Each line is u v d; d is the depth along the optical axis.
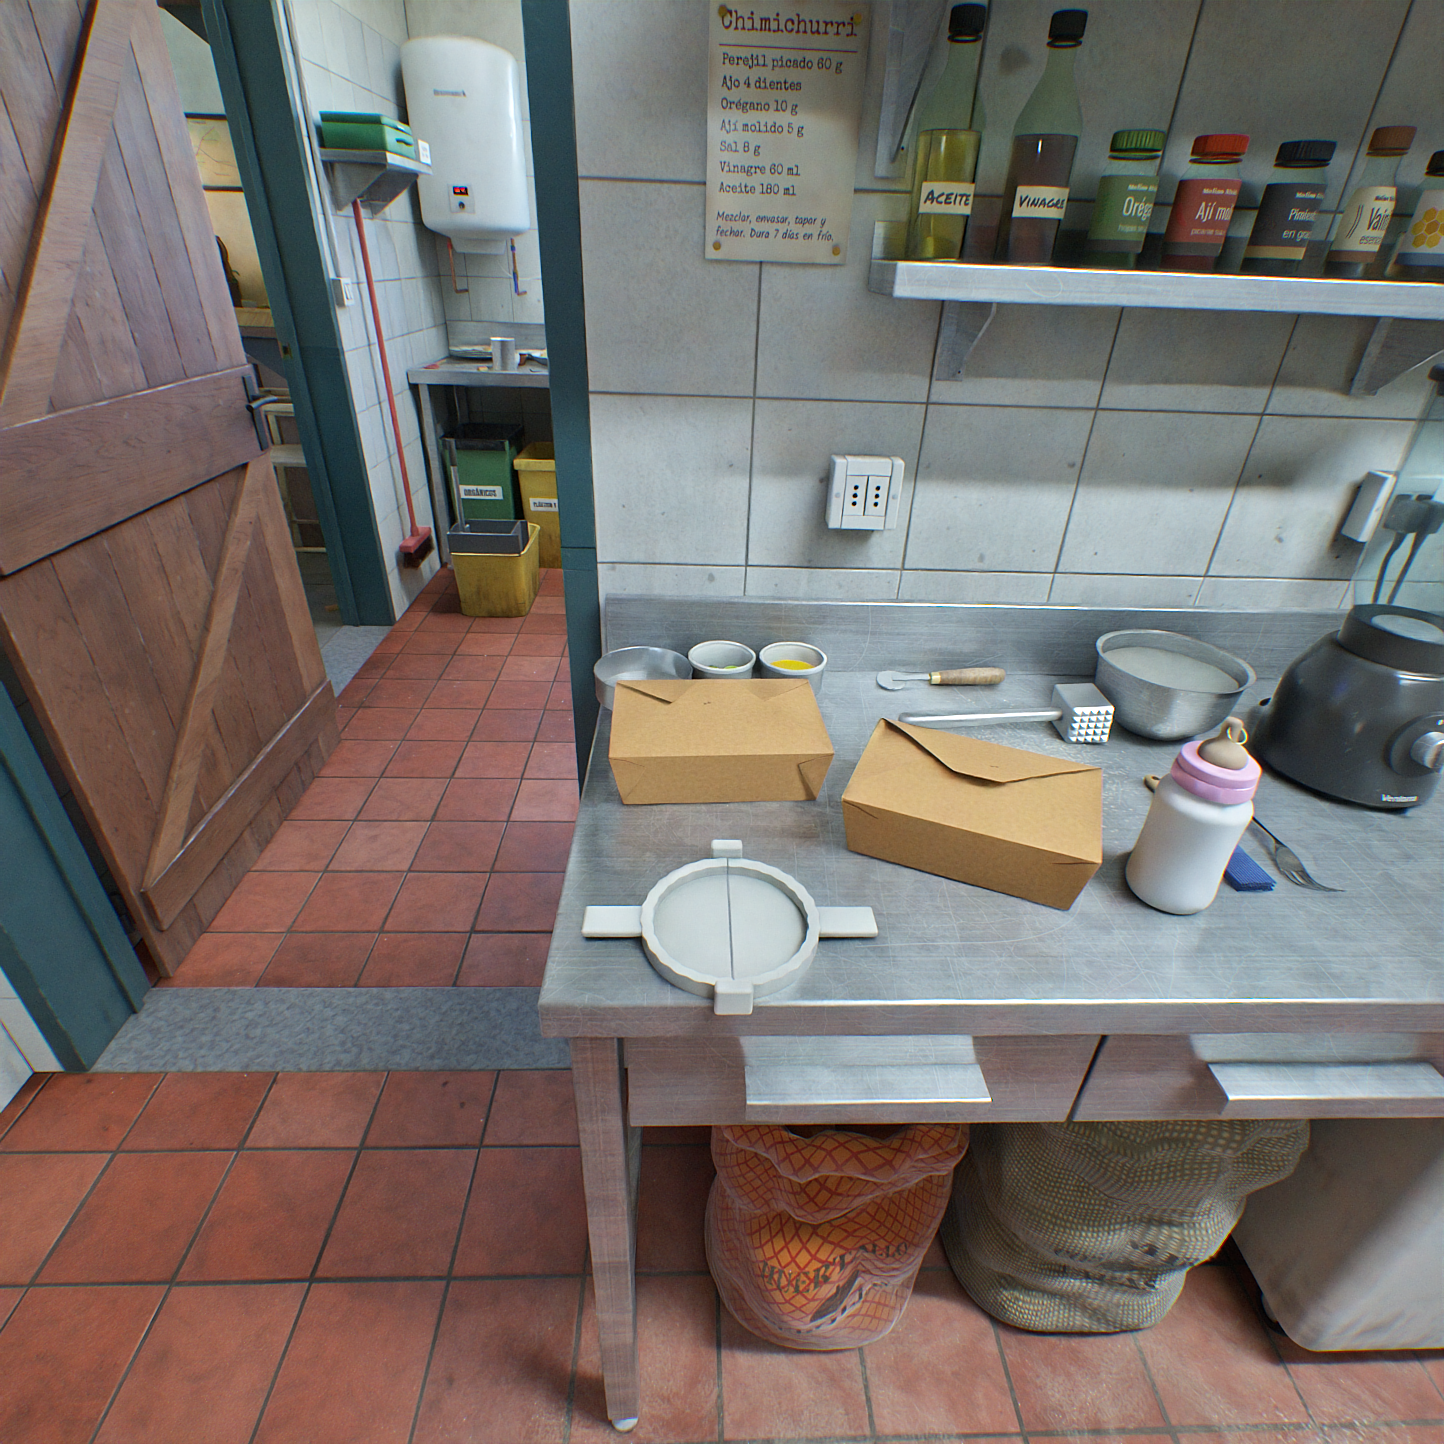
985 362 0.903
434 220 3.299
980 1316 1.192
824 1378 1.120
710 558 1.012
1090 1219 1.002
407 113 3.318
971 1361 1.143
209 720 1.758
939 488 0.976
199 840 1.724
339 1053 1.538
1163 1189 0.944
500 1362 1.122
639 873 0.711
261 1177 1.330
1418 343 0.851
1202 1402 1.112
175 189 1.643
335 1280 1.205
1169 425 0.946
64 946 1.420
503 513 3.723
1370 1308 1.017
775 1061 0.662
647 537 0.995
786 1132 0.945
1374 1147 0.955
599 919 0.641
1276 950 0.658
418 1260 1.231
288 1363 1.113
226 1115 1.421
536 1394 1.093
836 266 0.850
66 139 1.337
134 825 1.547
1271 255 0.778
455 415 4.045
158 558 1.606
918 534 1.005
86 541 1.414
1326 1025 0.628
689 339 0.881
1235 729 0.619
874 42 0.755
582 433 0.928
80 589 1.402
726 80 0.757
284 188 2.471
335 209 2.667
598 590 1.030
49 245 1.305
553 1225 1.282
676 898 0.680
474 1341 1.143
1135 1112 0.717
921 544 1.012
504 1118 1.435
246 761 1.935
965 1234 1.198
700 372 0.899
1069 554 1.025
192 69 4.998
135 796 1.548
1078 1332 1.179
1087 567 1.035
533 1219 1.288
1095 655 1.071
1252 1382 1.134
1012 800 0.700
